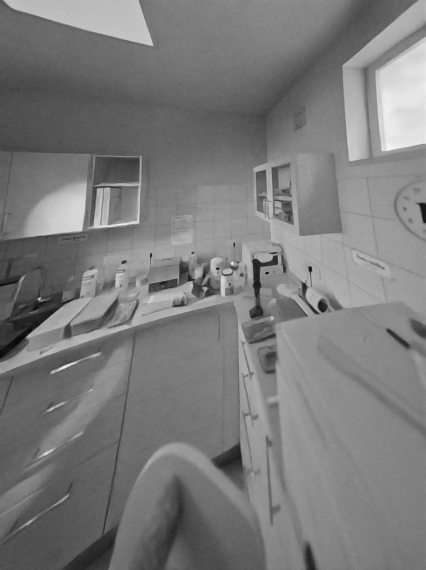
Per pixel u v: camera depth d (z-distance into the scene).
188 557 0.543
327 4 0.948
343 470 0.374
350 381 0.464
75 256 1.627
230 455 1.347
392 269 0.833
